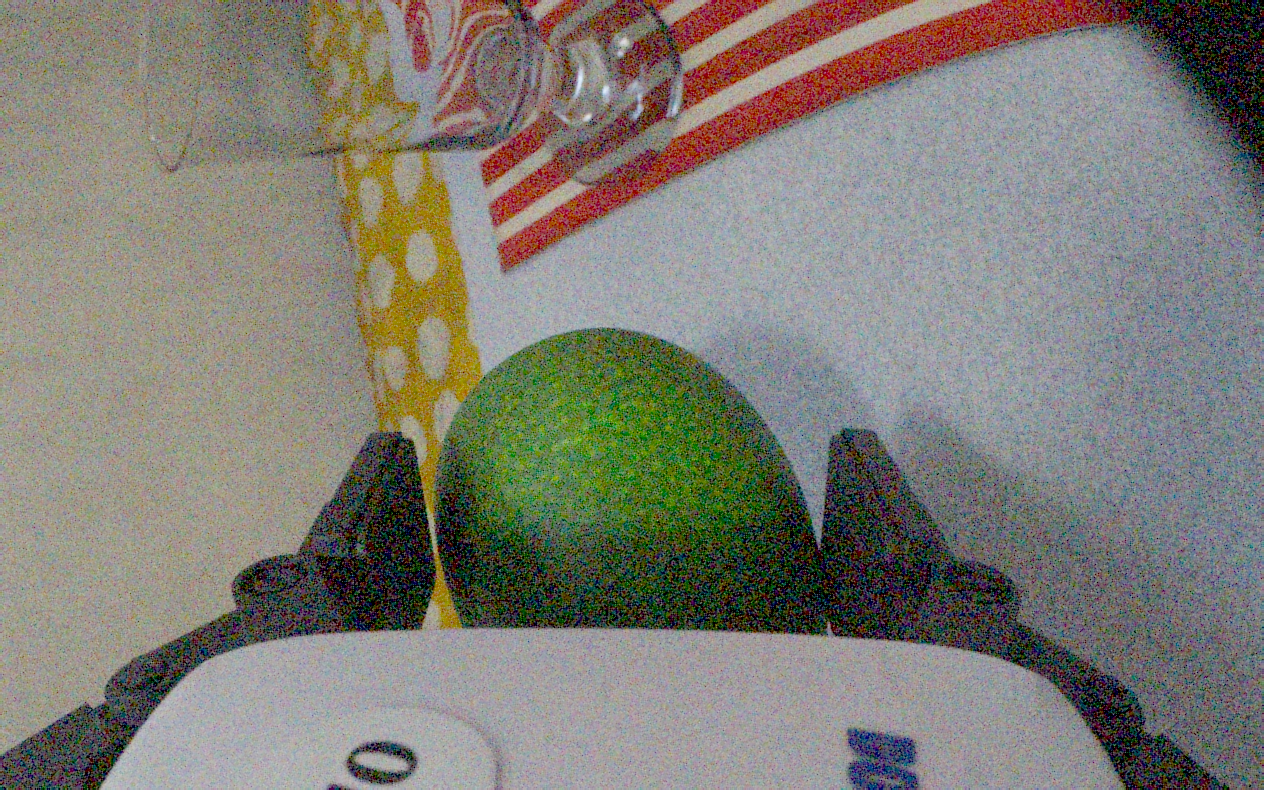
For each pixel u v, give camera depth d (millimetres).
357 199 1096
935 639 81
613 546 121
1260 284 70
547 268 290
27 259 1185
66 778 106
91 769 108
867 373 182
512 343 326
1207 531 107
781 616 122
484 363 349
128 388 1290
